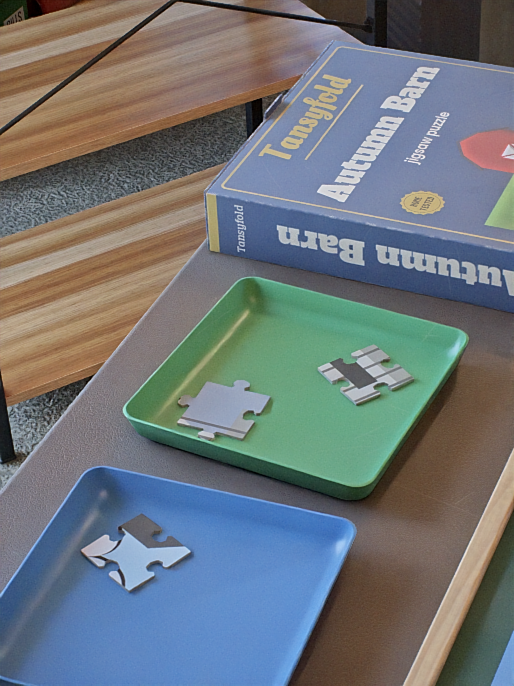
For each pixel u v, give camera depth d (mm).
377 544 946
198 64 2092
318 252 1160
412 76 1298
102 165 2733
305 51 2109
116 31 2179
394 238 1126
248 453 981
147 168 2719
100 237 2368
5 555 951
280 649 878
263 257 1182
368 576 925
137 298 2240
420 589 915
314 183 1173
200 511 962
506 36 2266
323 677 867
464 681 848
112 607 909
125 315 2209
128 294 2249
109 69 2091
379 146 1212
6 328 2196
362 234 1135
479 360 1081
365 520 962
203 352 1089
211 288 1161
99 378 1083
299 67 2074
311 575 922
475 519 959
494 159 1190
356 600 911
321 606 878
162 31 2173
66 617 904
